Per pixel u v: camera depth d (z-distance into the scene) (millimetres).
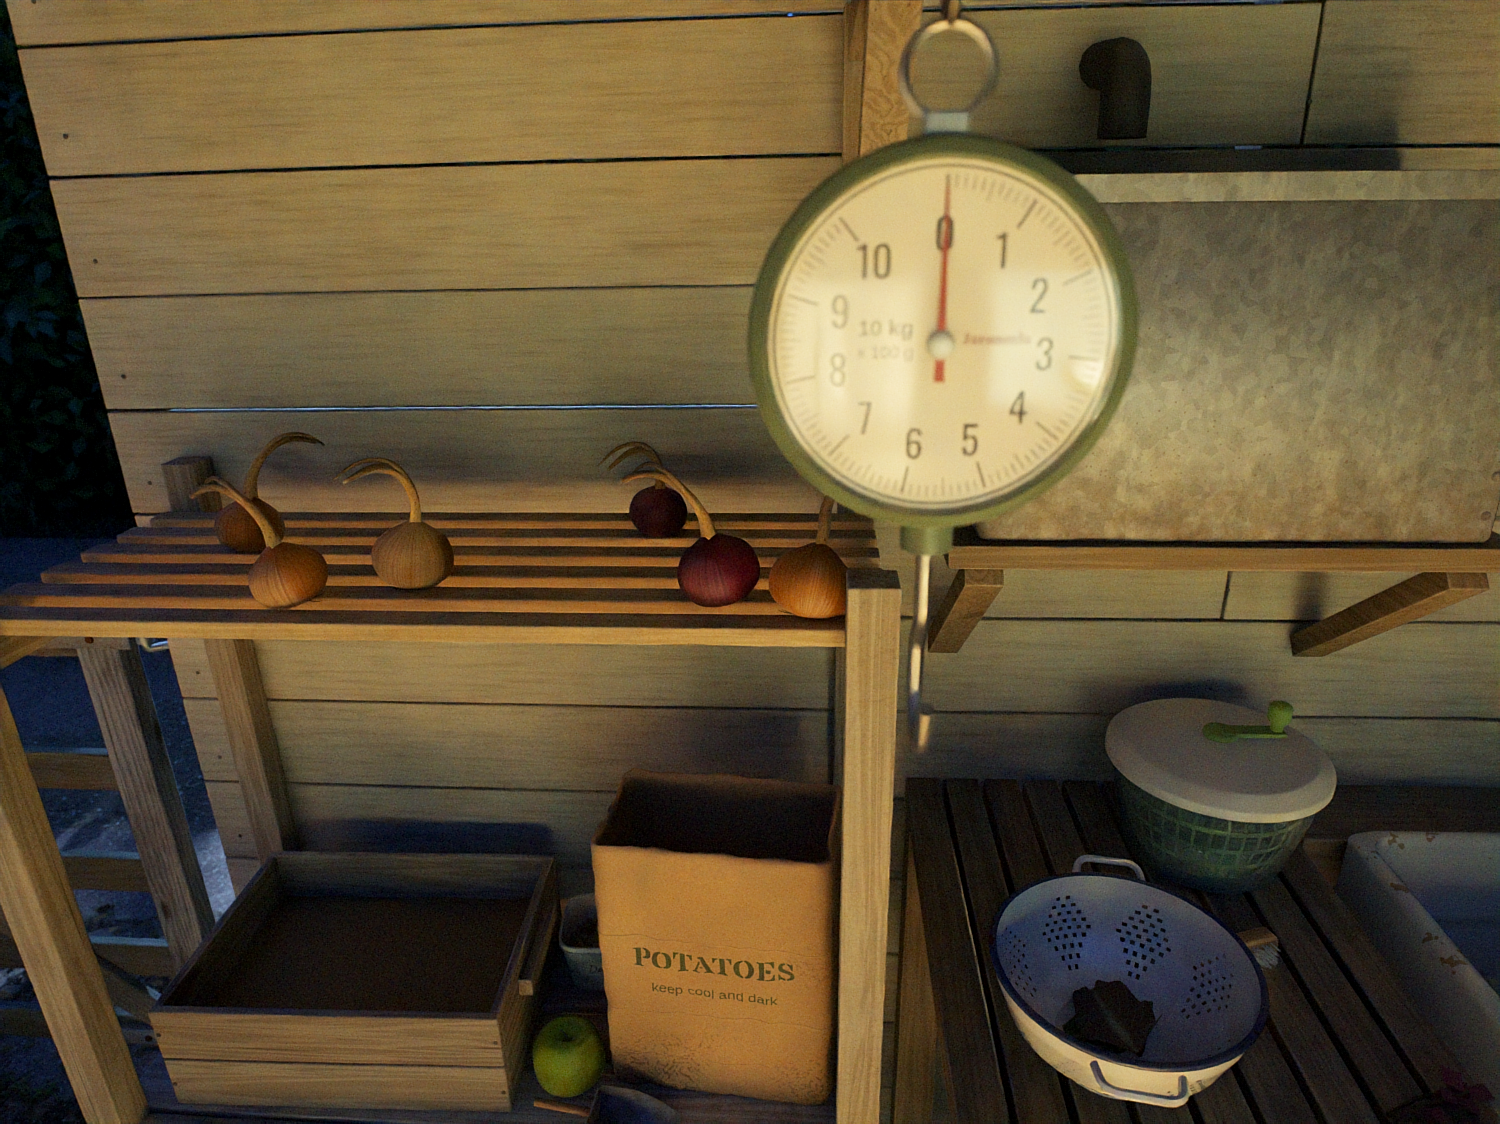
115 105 1118
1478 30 998
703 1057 1139
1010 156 349
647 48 1060
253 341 1210
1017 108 1057
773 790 1157
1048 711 1325
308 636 896
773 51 1053
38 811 981
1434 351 853
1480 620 1234
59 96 1118
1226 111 1043
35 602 975
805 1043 1103
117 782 1610
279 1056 1118
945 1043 937
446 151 1113
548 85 1080
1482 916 1202
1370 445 887
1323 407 877
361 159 1123
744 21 1044
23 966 1800
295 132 1116
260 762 1387
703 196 1112
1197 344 865
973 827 1258
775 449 1215
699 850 1207
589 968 1297
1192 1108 876
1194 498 917
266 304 1192
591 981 1309
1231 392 878
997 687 1317
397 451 1250
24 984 2155
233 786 1467
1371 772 1325
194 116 1117
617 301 1162
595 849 1049
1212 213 825
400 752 1421
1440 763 1313
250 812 1422
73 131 1132
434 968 1256
